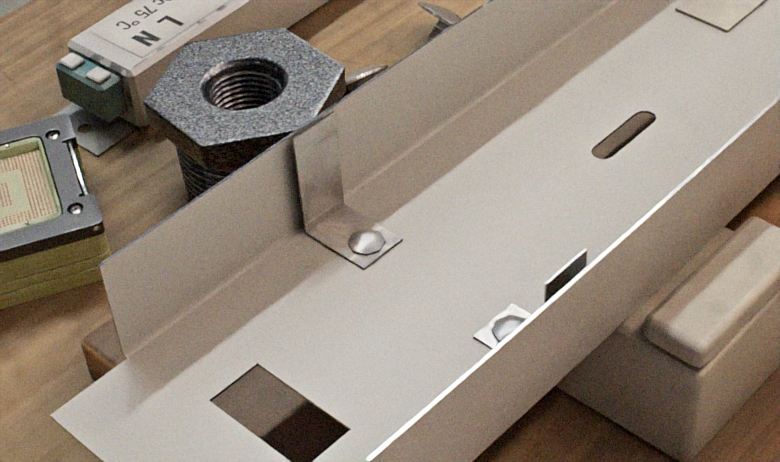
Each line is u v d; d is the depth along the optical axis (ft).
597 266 0.851
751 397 0.995
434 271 0.968
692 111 1.081
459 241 0.989
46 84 1.420
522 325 0.813
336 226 1.006
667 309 0.899
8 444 1.070
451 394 0.783
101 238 1.173
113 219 1.258
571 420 0.992
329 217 1.013
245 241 0.970
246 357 0.920
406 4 1.484
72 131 1.254
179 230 0.914
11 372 1.126
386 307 0.946
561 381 1.002
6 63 1.453
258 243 0.982
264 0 1.410
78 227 1.157
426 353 0.913
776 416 0.980
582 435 0.981
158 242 0.904
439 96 1.068
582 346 0.886
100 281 1.199
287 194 0.982
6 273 1.158
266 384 1.036
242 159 1.181
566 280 0.848
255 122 1.183
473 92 1.100
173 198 1.274
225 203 0.937
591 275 0.850
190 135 1.175
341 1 1.496
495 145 1.065
